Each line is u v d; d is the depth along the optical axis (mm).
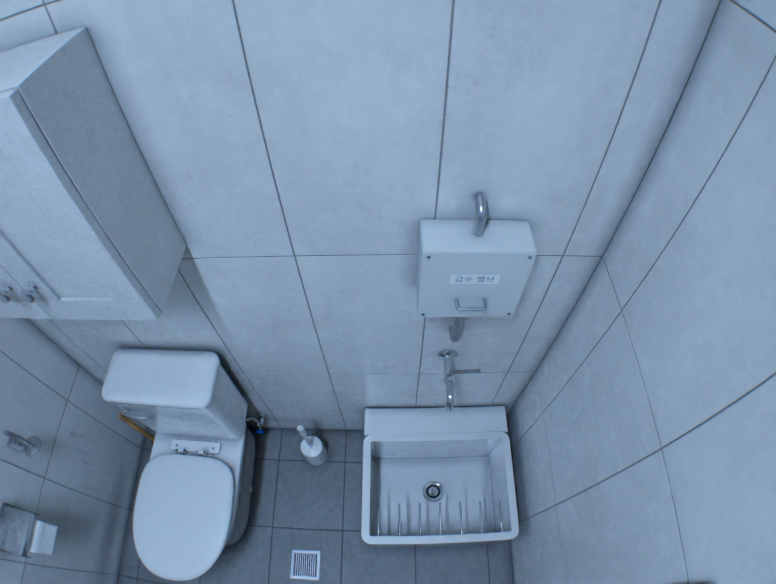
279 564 1571
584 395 1027
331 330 1198
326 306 1101
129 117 633
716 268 549
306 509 1710
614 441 855
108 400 1182
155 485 1332
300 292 1051
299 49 563
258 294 1058
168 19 507
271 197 799
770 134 417
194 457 1401
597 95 613
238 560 1572
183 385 1209
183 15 505
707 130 542
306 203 814
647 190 732
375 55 575
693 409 595
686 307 626
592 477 948
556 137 685
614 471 843
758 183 450
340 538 1641
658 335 709
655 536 656
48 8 458
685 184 614
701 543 528
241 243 904
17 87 389
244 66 580
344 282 1019
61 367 1327
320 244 910
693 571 532
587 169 737
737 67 454
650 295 737
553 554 1145
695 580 522
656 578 628
